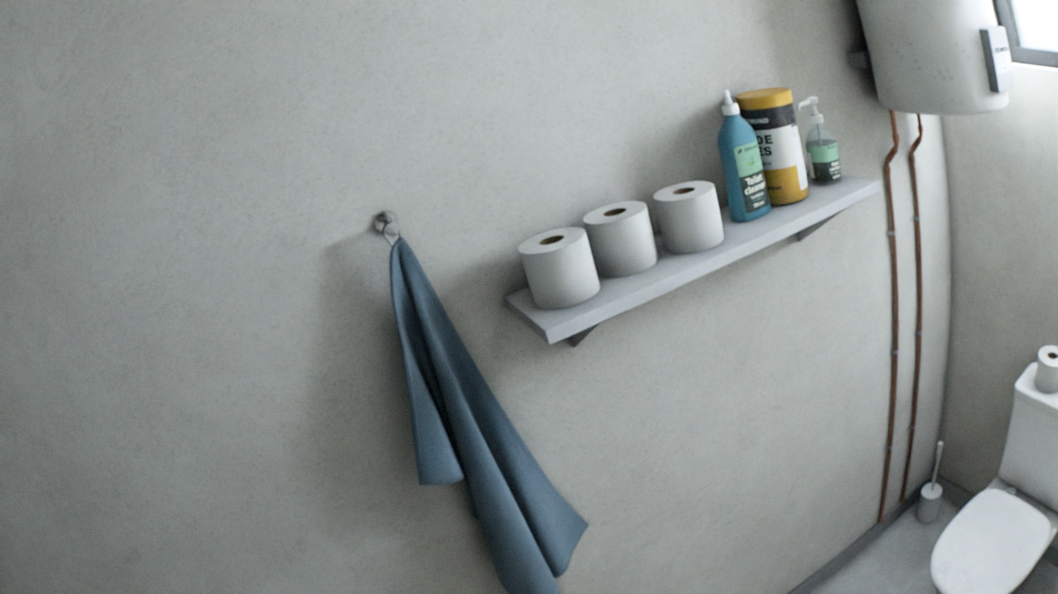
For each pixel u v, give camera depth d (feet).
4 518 2.696
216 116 2.820
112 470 3.018
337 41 2.950
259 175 2.996
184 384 3.103
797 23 3.920
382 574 3.884
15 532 2.750
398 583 3.948
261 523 3.477
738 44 3.788
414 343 3.439
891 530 6.249
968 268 5.148
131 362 2.946
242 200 2.995
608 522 4.442
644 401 4.240
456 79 3.237
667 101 3.713
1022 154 3.931
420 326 3.405
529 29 3.295
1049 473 3.861
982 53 3.059
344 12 2.915
